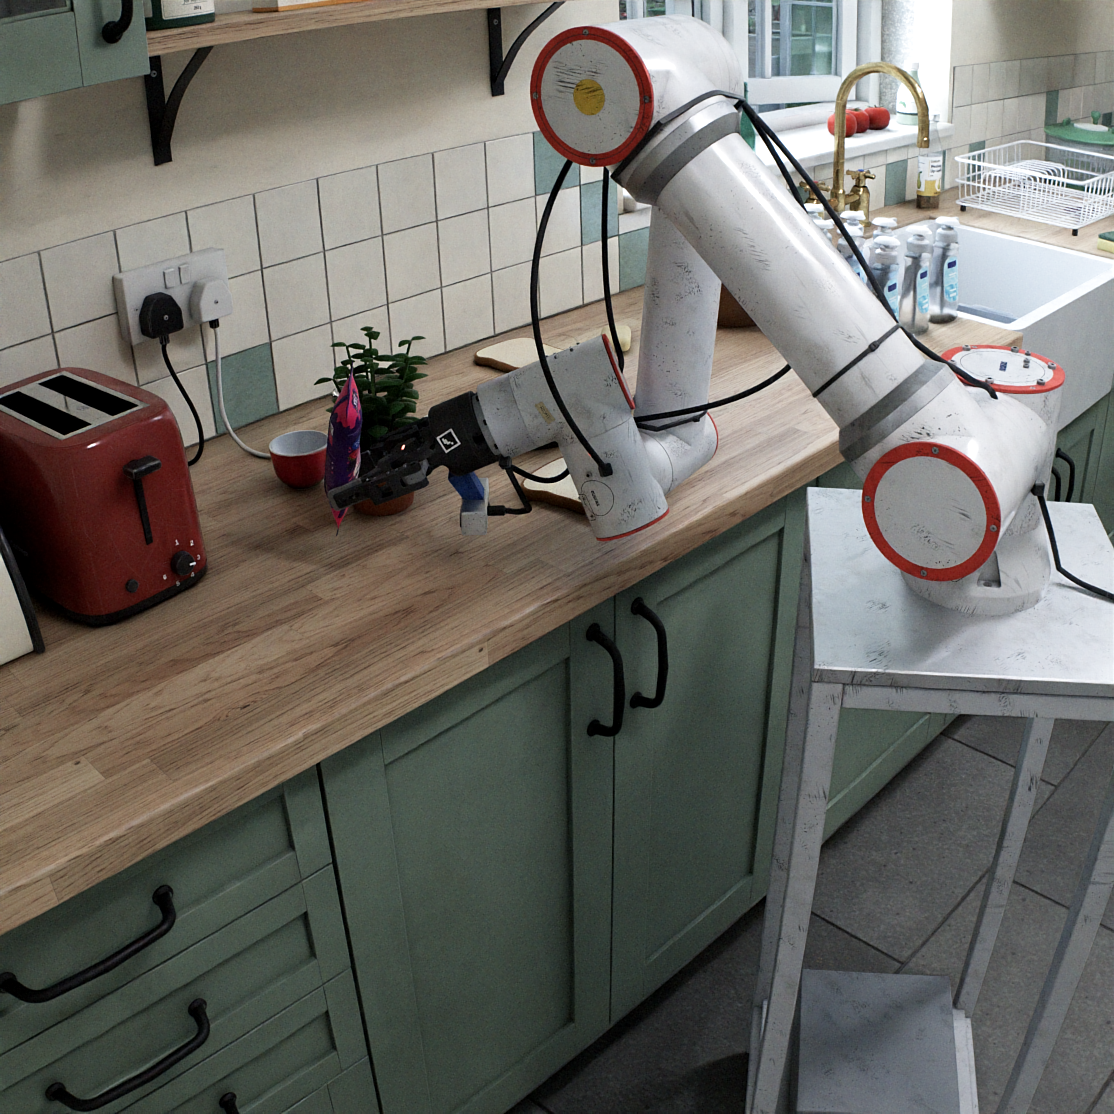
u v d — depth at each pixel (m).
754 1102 1.299
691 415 1.231
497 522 1.337
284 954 1.157
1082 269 2.280
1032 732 1.362
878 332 0.921
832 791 1.959
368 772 1.146
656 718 1.488
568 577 1.225
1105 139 2.692
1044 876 2.015
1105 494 2.586
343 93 1.554
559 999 1.559
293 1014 1.184
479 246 1.805
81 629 1.180
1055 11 2.968
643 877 1.585
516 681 1.258
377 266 1.685
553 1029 1.577
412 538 1.314
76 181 1.338
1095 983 1.782
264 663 1.114
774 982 1.197
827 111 2.663
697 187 0.937
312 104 1.527
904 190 2.631
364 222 1.644
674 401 1.219
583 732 1.373
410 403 1.327
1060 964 1.116
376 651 1.124
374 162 1.628
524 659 1.256
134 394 1.211
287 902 1.126
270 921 1.117
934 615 1.067
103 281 1.402
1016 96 2.921
